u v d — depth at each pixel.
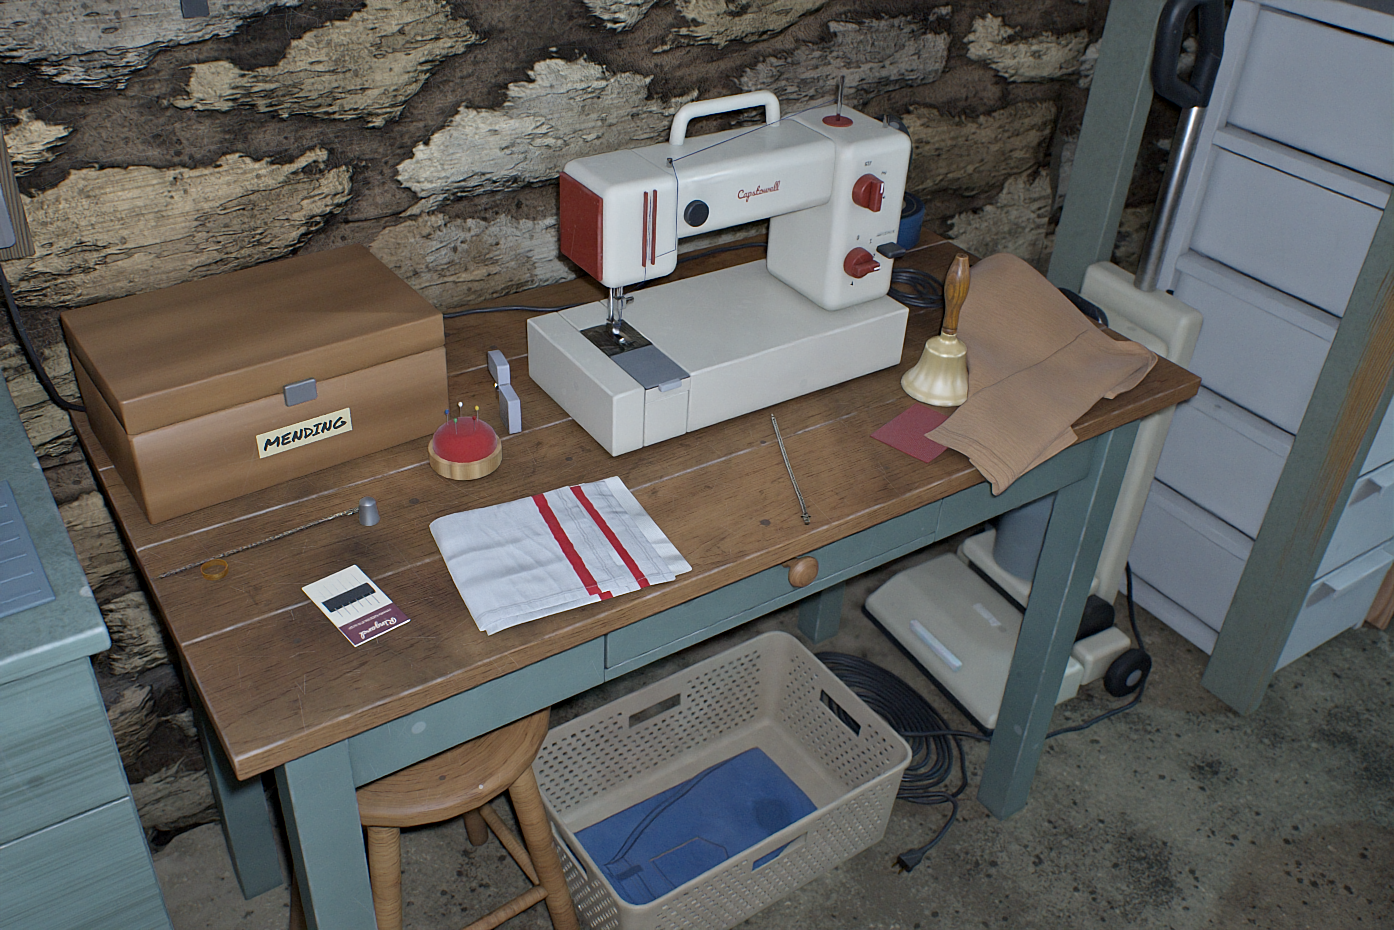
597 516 1.141
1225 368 1.960
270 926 1.629
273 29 1.264
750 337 1.292
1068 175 2.074
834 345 1.324
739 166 1.193
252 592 1.044
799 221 1.332
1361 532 1.968
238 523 1.119
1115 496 1.516
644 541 1.117
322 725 0.927
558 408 1.302
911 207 1.663
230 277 1.231
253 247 1.345
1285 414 1.895
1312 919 1.711
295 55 1.281
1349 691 2.085
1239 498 2.007
